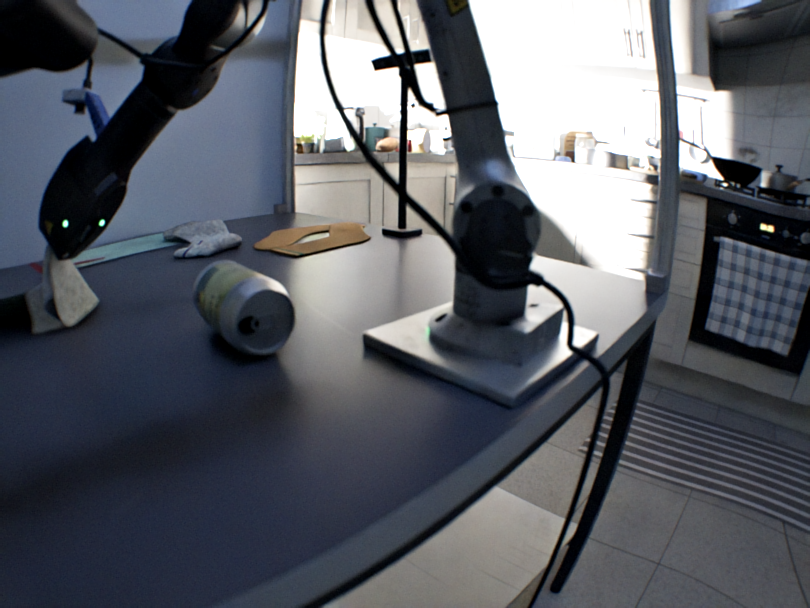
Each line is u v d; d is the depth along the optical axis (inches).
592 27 68.91
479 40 12.33
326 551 6.96
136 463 8.45
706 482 43.18
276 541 7.06
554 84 91.05
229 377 12.98
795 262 43.26
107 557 5.61
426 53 29.65
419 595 25.09
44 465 7.45
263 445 9.92
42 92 26.12
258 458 9.42
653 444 53.54
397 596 24.97
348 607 23.71
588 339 15.27
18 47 10.60
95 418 9.78
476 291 14.13
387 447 10.14
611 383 71.81
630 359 24.94
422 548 29.62
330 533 7.42
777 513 35.61
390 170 69.40
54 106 27.02
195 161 40.19
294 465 9.31
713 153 68.73
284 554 6.76
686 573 30.72
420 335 15.50
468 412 11.65
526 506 33.76
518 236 12.21
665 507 41.12
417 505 8.59
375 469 9.35
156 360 13.65
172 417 10.57
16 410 9.28
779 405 51.49
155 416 10.48
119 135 13.56
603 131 85.01
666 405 63.44
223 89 39.86
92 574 5.25
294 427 10.74
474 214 12.37
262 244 31.12
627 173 63.56
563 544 29.01
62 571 5.24
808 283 42.34
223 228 34.85
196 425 10.38
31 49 10.13
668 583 30.11
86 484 7.24
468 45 12.12
